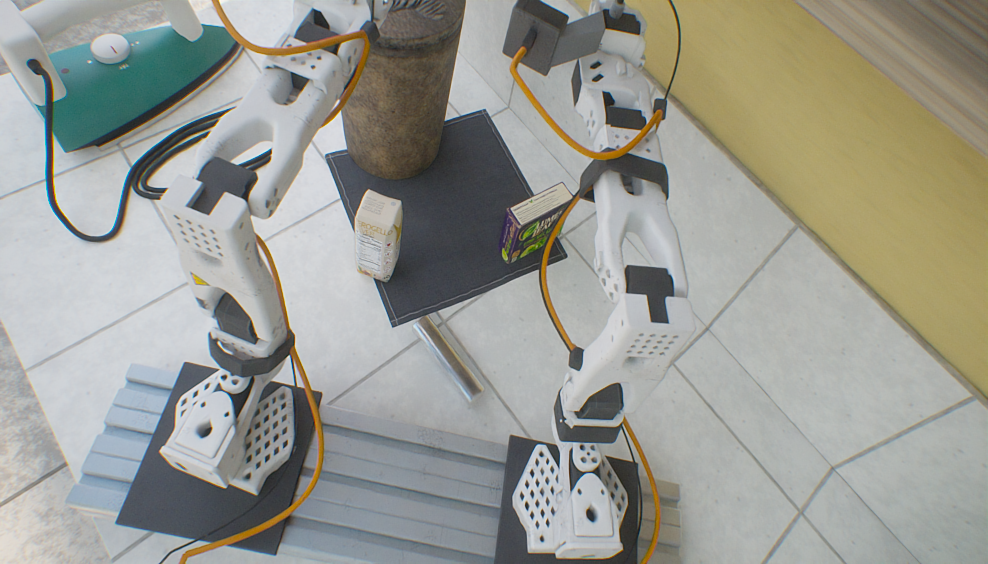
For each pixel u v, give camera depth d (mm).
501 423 658
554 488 569
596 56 512
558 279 761
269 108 433
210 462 477
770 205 614
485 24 847
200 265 419
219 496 531
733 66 591
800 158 578
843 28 309
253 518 527
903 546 673
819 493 685
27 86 651
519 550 554
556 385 691
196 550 496
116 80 713
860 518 679
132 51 731
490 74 889
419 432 596
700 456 681
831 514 675
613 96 502
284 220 731
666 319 406
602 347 435
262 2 905
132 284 658
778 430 714
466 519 564
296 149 422
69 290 643
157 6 1971
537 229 729
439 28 624
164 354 628
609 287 428
